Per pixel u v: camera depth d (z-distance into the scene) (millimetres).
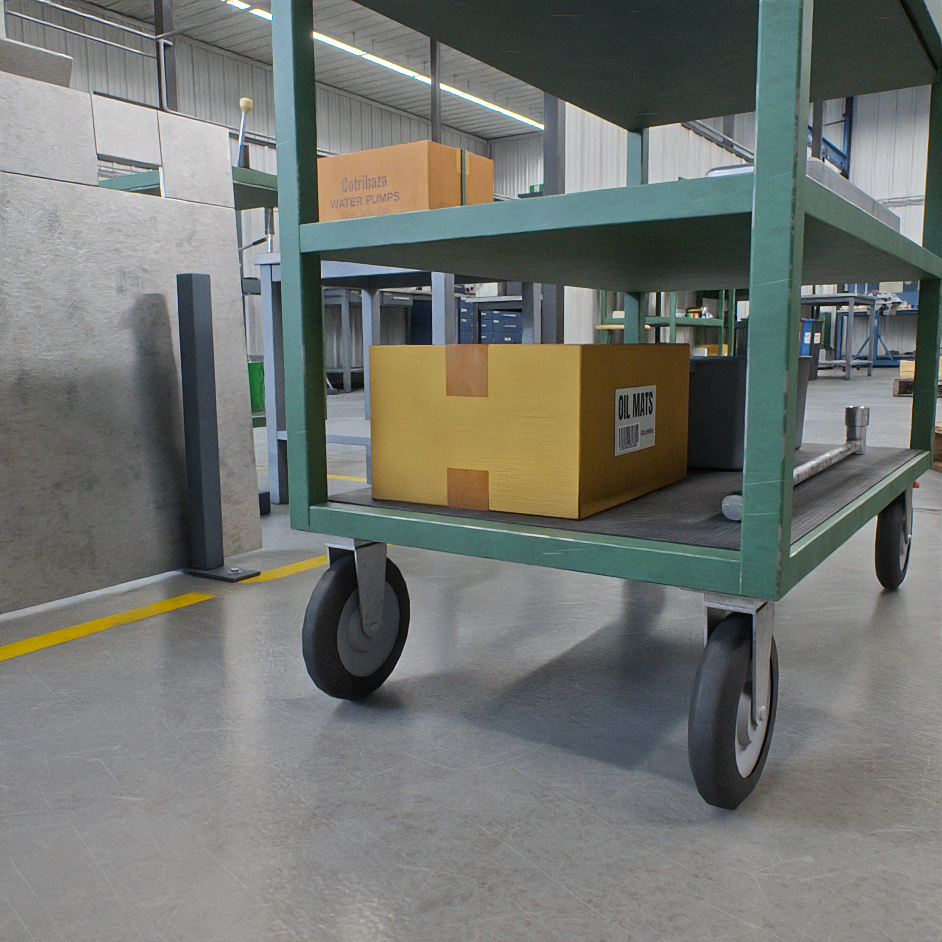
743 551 658
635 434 905
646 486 944
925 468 1290
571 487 806
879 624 1203
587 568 735
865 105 13974
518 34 1052
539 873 641
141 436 1438
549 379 804
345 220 836
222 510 1577
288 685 1003
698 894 615
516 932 577
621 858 659
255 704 950
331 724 898
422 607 1300
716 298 7439
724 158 7665
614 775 786
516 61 1151
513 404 827
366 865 653
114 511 1399
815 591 1366
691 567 684
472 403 851
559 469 810
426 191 1899
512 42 1079
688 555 684
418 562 1572
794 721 896
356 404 6002
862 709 924
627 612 1267
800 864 649
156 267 1458
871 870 641
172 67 6618
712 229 719
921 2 991
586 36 1061
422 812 727
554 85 1259
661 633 1173
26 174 1276
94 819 720
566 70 1191
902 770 791
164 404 1474
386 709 934
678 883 628
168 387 1480
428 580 1450
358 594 939
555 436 808
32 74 2855
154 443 1459
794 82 601
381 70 13348
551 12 983
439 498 885
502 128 16902
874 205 1022
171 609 1298
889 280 1318
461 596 1355
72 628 1213
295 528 921
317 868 650
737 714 705
